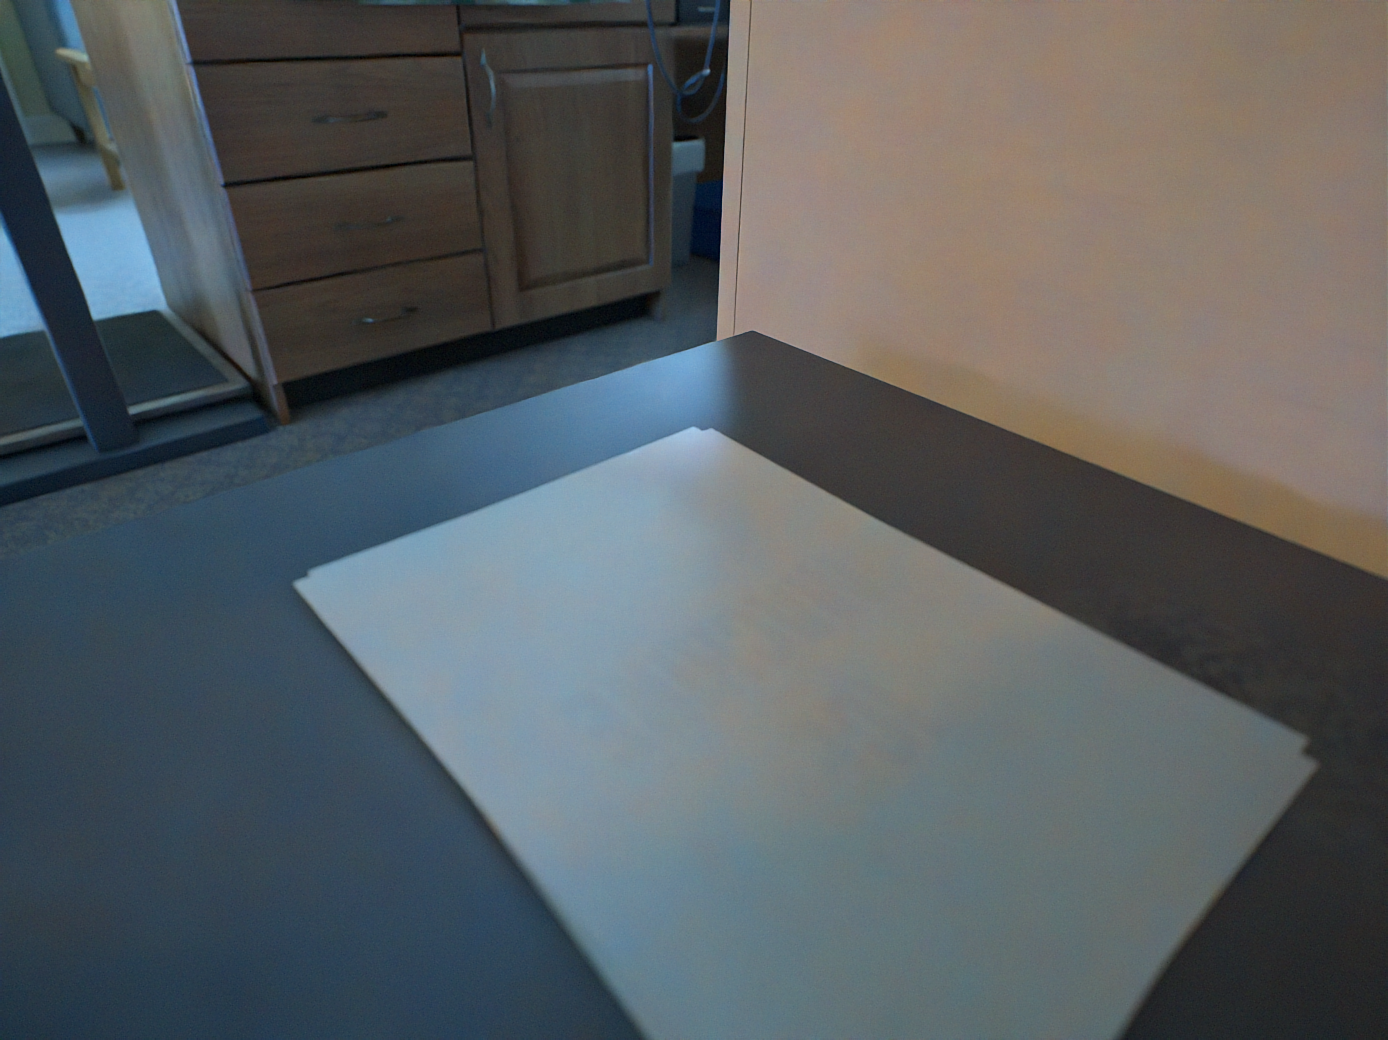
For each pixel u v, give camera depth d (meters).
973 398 0.418
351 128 1.328
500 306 1.638
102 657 0.222
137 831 0.178
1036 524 0.286
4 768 0.191
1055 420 0.389
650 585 0.251
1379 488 0.304
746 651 0.227
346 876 0.170
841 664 0.223
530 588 0.248
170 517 0.279
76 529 1.194
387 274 1.464
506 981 0.153
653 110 1.679
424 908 0.164
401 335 1.529
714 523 0.280
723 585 0.252
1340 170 0.281
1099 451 0.378
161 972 0.153
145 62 1.320
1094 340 0.363
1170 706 0.213
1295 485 0.324
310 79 1.262
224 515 0.281
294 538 0.270
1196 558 0.271
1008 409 0.405
